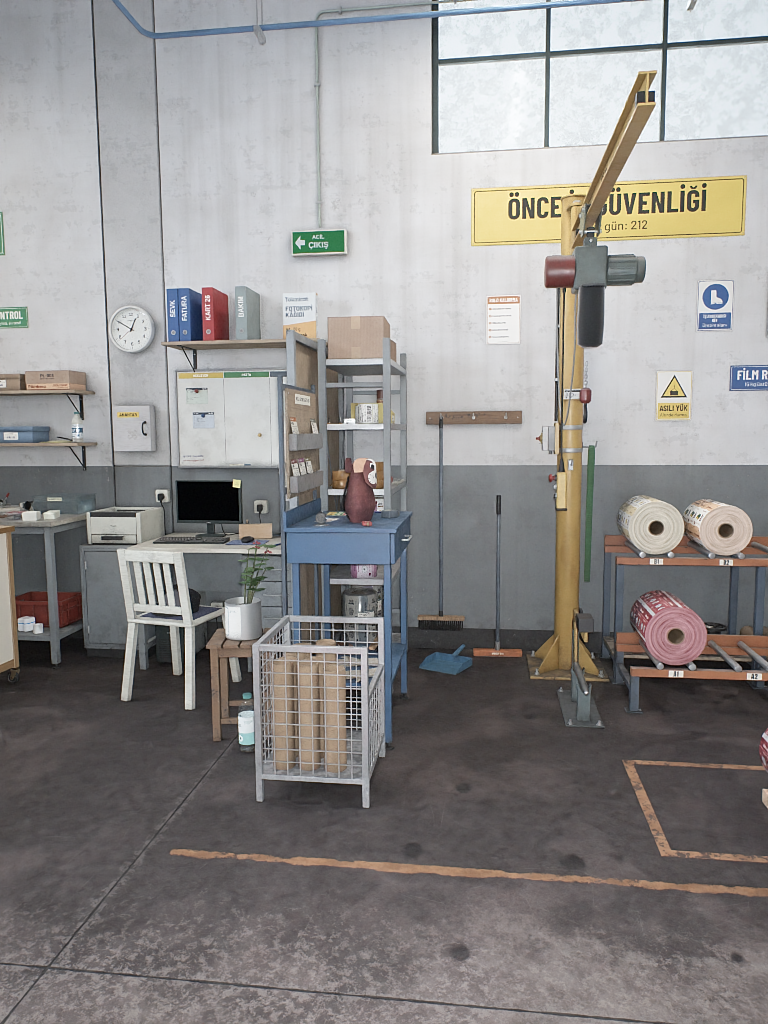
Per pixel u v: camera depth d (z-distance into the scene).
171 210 4.924
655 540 4.265
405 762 3.281
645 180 4.529
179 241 4.939
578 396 4.307
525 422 4.776
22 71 4.952
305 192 4.799
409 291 4.782
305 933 2.166
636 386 4.665
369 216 4.764
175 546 4.516
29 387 4.945
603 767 3.218
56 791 3.039
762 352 4.550
